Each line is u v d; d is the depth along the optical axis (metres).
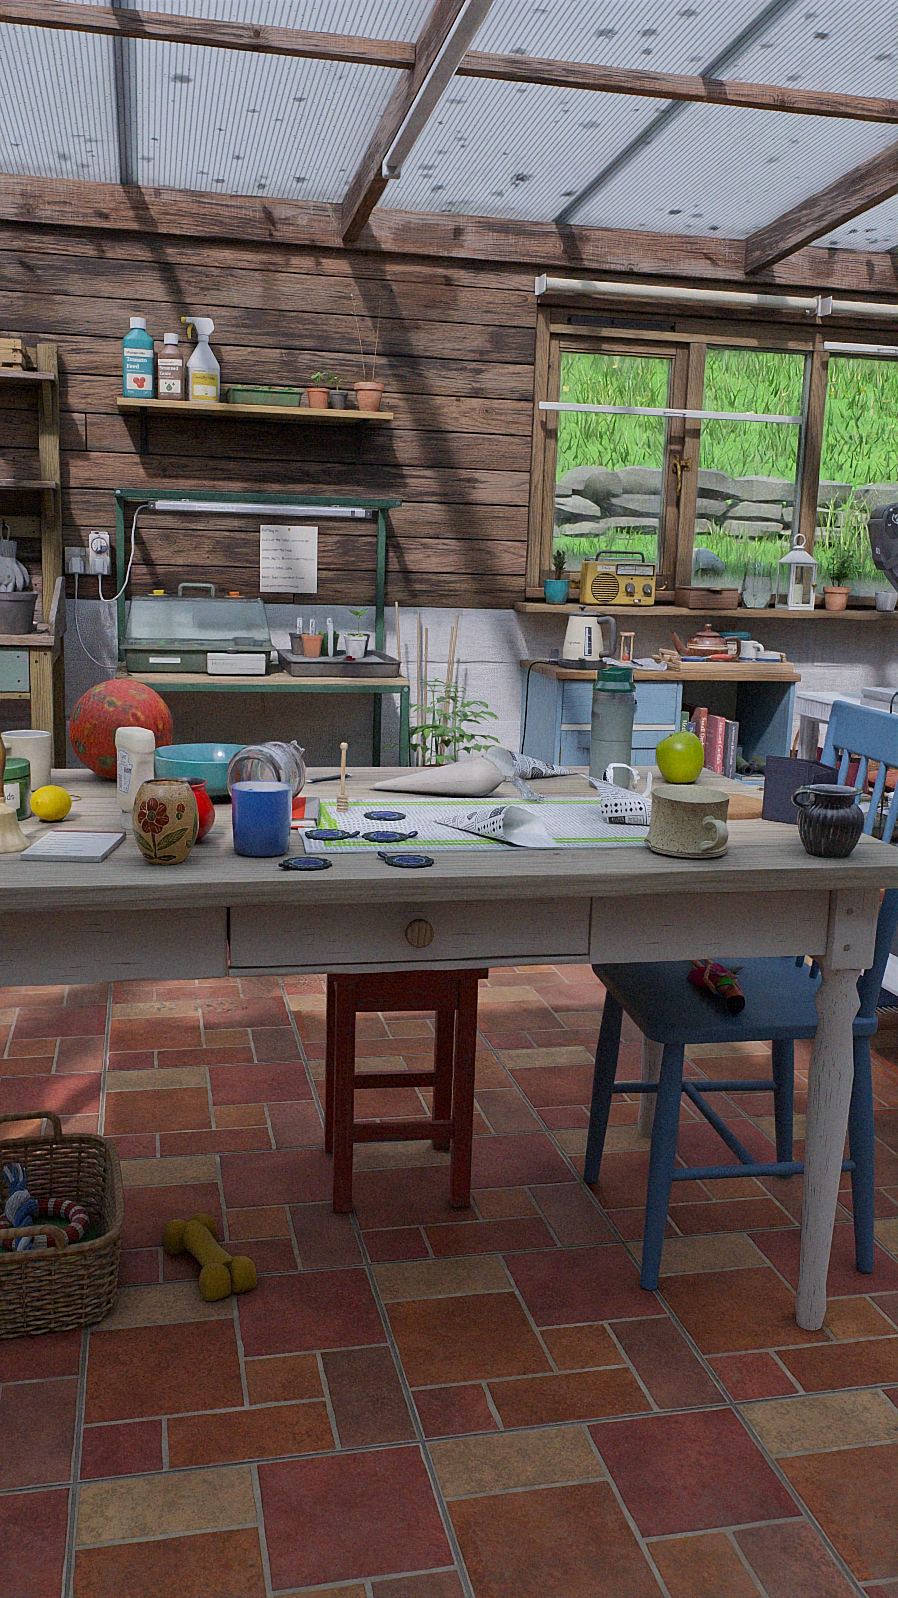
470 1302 2.113
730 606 4.651
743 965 2.416
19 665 3.730
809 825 1.902
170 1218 2.343
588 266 4.458
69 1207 2.257
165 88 3.392
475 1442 1.783
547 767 2.512
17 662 3.728
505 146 3.751
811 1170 2.023
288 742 4.559
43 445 4.157
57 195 4.065
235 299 4.261
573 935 1.850
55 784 2.278
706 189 4.082
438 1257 2.245
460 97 3.414
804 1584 1.557
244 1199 2.419
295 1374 1.916
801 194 4.113
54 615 3.773
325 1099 2.595
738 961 2.438
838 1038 1.975
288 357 4.329
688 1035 2.086
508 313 4.459
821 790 1.949
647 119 3.538
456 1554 1.588
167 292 4.213
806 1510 1.680
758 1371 1.959
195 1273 2.171
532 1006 3.489
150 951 1.728
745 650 4.607
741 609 4.667
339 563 4.487
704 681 4.842
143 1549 1.577
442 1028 2.597
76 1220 2.210
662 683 4.372
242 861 1.776
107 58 3.220
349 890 1.705
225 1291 2.097
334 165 3.929
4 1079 2.915
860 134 3.618
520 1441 1.788
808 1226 2.041
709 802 1.857
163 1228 2.309
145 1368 1.919
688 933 1.894
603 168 3.914
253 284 4.265
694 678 4.376
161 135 3.716
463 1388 1.897
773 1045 2.514
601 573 4.540
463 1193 2.410
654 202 4.212
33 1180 2.311
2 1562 1.551
